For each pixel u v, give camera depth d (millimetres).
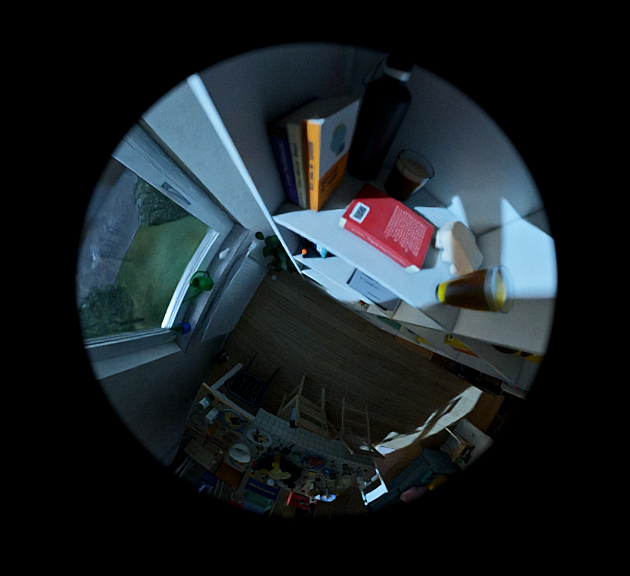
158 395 721
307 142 144
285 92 110
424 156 241
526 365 231
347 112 129
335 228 307
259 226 1168
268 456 764
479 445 911
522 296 137
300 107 138
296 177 219
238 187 703
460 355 563
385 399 1610
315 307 1784
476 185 206
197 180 488
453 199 283
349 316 1769
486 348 266
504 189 160
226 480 715
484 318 205
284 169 209
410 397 1601
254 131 129
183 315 937
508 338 138
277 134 140
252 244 1101
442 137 176
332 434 1537
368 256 299
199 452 837
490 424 1386
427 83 104
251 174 180
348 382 1657
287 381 1660
